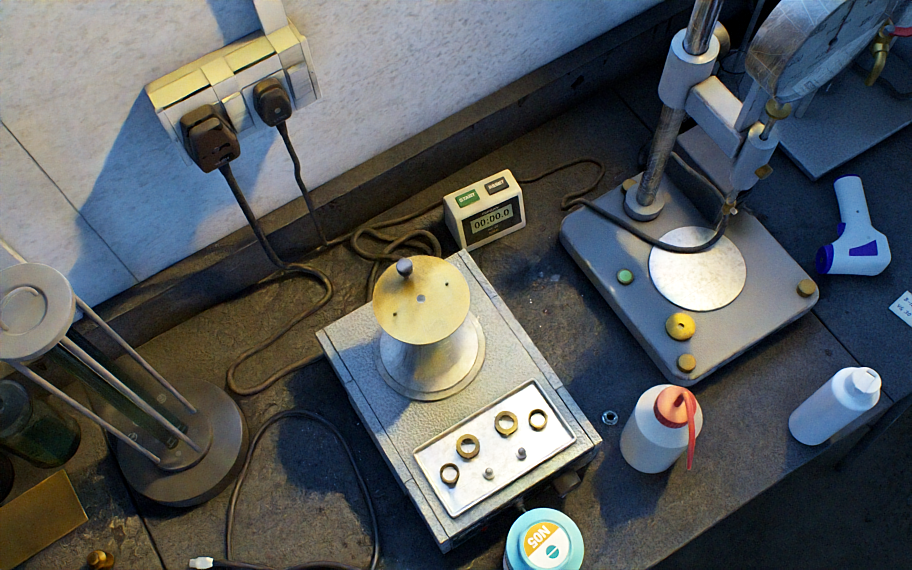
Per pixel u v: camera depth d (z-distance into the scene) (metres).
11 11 0.664
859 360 1.033
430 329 0.834
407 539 0.977
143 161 0.876
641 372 1.043
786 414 1.010
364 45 0.915
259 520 0.997
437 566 0.963
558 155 1.182
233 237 1.055
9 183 0.803
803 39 0.616
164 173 0.907
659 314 1.024
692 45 0.801
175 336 1.103
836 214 1.117
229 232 1.057
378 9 0.883
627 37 1.147
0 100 0.724
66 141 0.799
